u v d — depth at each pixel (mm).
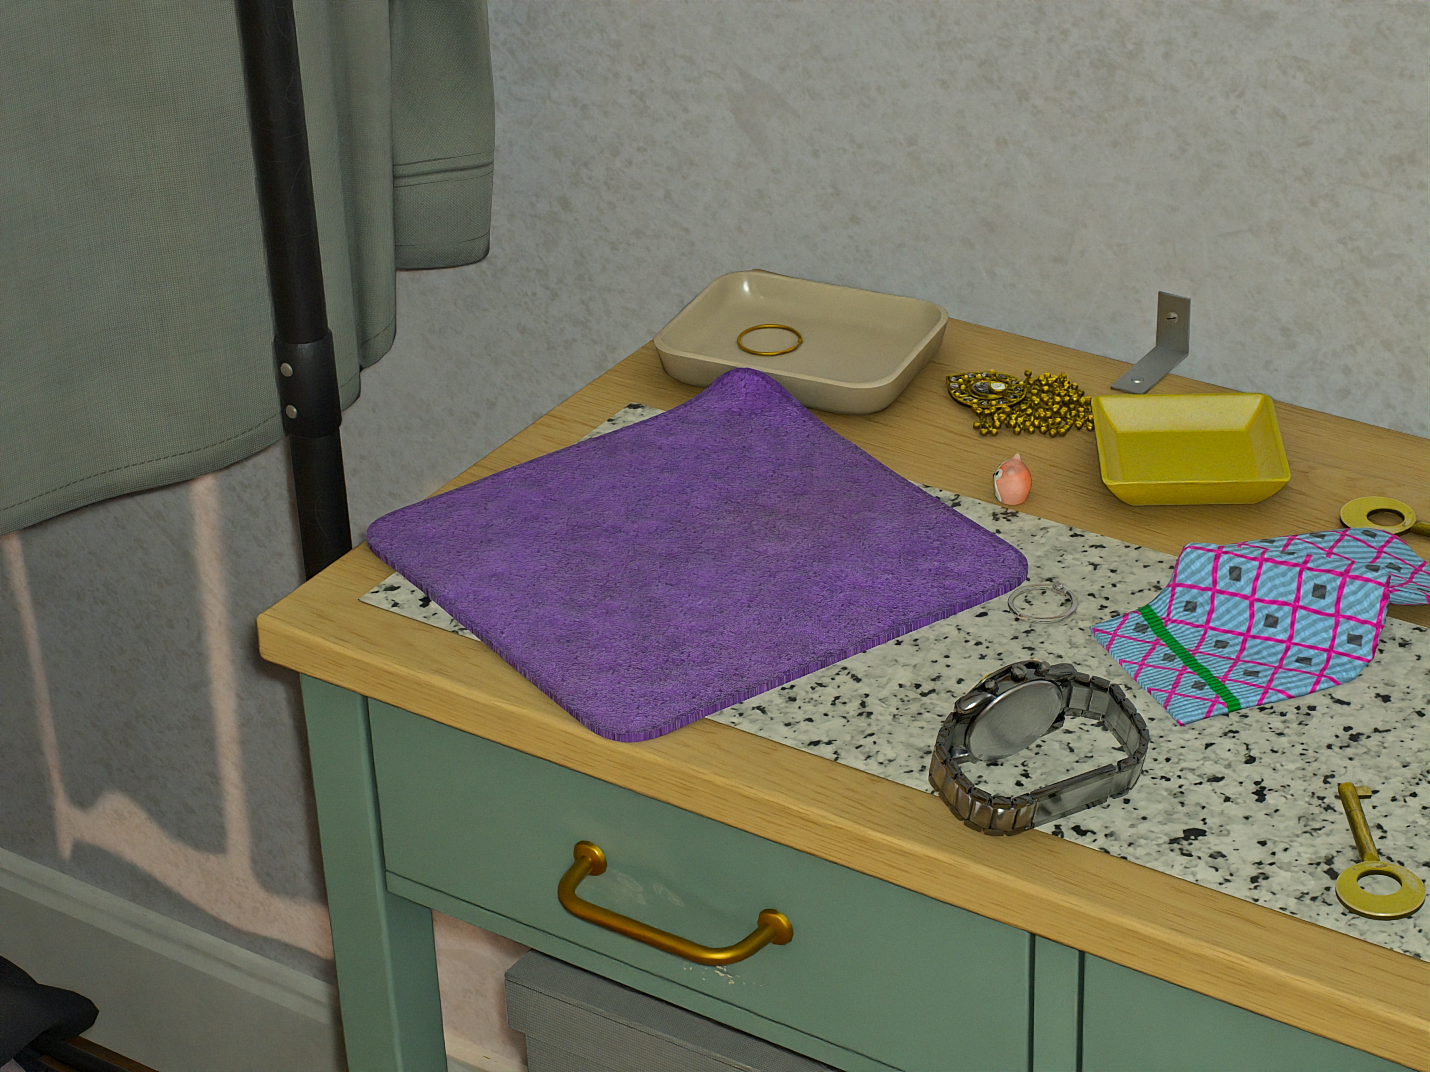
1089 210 1635
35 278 1645
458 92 1731
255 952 2324
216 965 2340
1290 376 1611
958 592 1442
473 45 1718
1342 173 1544
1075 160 1626
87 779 2345
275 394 1741
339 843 1516
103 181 1651
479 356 1926
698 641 1415
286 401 1592
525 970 1586
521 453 1578
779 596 1445
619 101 1776
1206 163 1584
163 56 1636
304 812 2219
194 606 2185
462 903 1491
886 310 1663
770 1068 1516
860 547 1478
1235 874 1263
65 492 1700
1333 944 1224
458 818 1462
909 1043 1361
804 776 1333
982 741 1317
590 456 1561
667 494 1527
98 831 2367
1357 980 1206
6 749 2386
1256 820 1293
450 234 1757
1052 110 1620
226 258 1691
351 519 2056
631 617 1434
